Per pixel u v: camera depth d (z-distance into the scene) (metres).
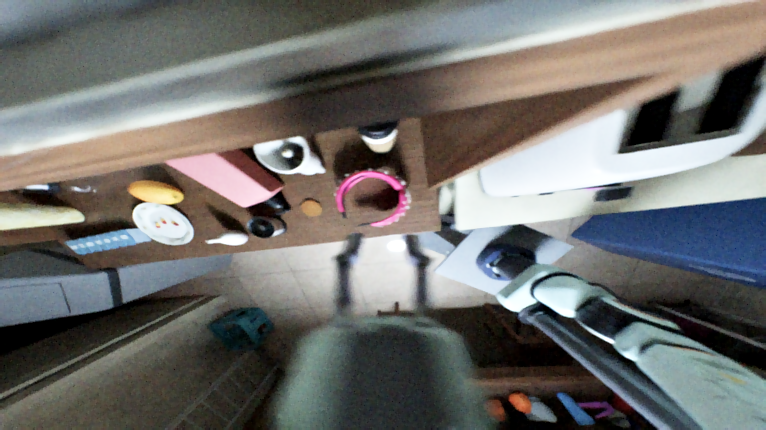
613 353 1.650
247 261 1.396
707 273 0.786
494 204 0.344
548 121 0.071
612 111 0.059
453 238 0.810
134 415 0.996
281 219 0.372
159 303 1.558
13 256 0.651
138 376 1.036
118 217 0.394
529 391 0.732
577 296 0.282
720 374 0.140
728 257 0.603
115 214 0.391
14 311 0.624
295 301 1.563
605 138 0.141
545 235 0.480
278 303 1.584
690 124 0.133
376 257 1.319
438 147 0.219
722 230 0.645
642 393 0.205
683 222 0.741
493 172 0.271
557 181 0.185
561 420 0.824
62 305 0.693
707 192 0.316
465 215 0.357
